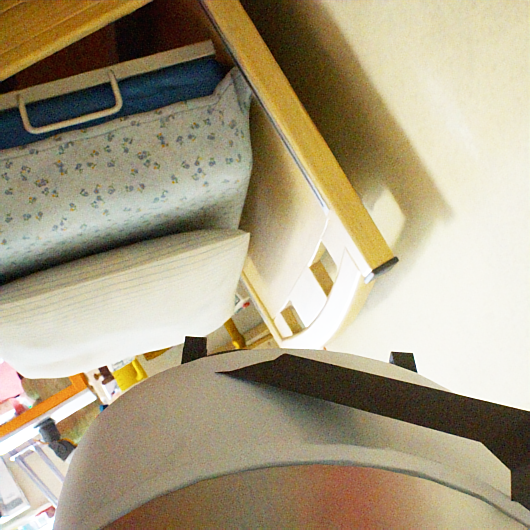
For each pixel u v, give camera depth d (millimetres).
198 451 166
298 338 2235
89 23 1537
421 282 1759
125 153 1563
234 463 140
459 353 1770
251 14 1845
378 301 2053
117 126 1565
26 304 1634
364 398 166
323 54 1622
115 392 4544
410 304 1876
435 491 138
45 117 1571
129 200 1564
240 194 1688
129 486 164
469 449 176
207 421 172
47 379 6037
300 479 136
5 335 1673
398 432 172
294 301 2117
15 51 1521
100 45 2654
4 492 8596
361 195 1809
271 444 142
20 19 1530
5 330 1657
